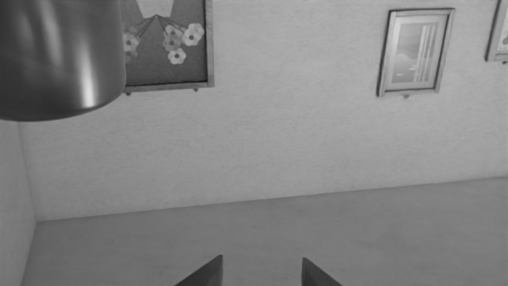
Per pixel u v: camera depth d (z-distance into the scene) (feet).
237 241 6.600
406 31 6.633
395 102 7.081
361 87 6.892
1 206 5.423
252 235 6.704
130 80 6.280
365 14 6.464
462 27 6.773
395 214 7.126
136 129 6.593
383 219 7.027
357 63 6.732
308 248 6.505
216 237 6.662
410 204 7.328
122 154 6.709
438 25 6.675
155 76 6.312
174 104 6.536
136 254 6.379
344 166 7.390
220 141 6.874
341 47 6.597
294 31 6.397
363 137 7.235
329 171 7.382
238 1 6.121
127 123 6.537
